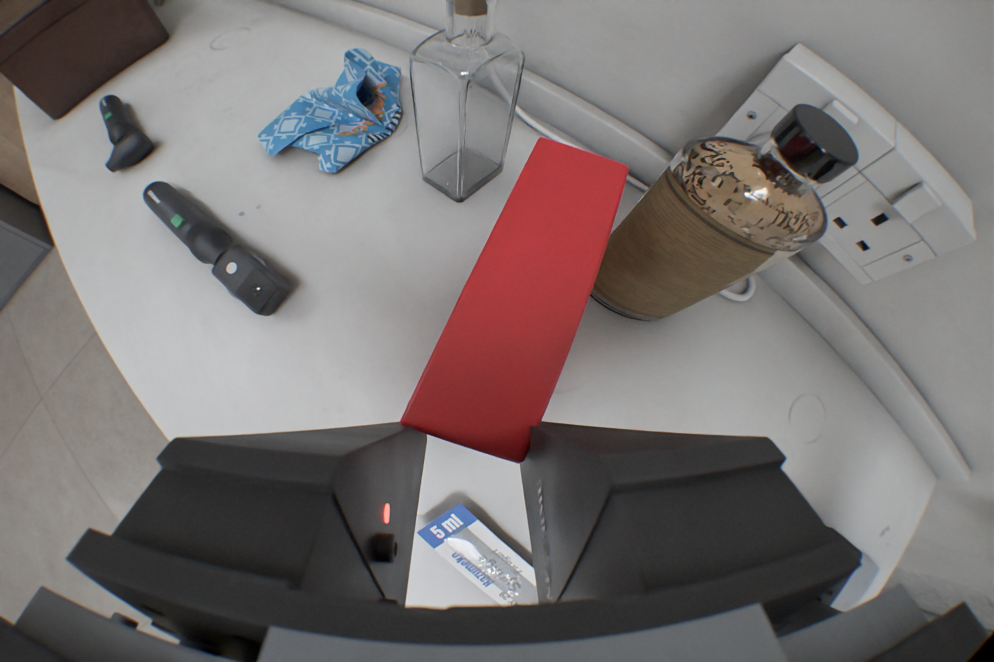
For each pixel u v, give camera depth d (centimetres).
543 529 7.4
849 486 23.5
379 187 29.5
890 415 25.6
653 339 26.8
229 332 25.5
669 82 22.2
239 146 30.6
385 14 32.1
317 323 26.1
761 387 26.0
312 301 26.5
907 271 18.0
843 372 26.7
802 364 26.8
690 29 17.6
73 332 96.7
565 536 5.7
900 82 10.8
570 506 5.6
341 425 24.1
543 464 8.1
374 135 29.9
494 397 10.4
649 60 21.6
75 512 78.5
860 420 25.4
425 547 21.9
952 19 6.2
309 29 36.8
